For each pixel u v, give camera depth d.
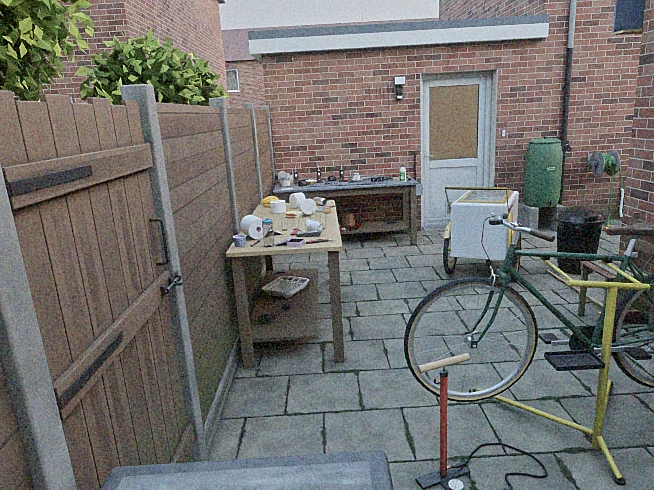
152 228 1.934
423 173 6.930
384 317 4.083
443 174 6.956
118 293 1.587
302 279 4.368
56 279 1.232
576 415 2.674
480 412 2.747
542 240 6.078
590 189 6.812
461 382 3.057
